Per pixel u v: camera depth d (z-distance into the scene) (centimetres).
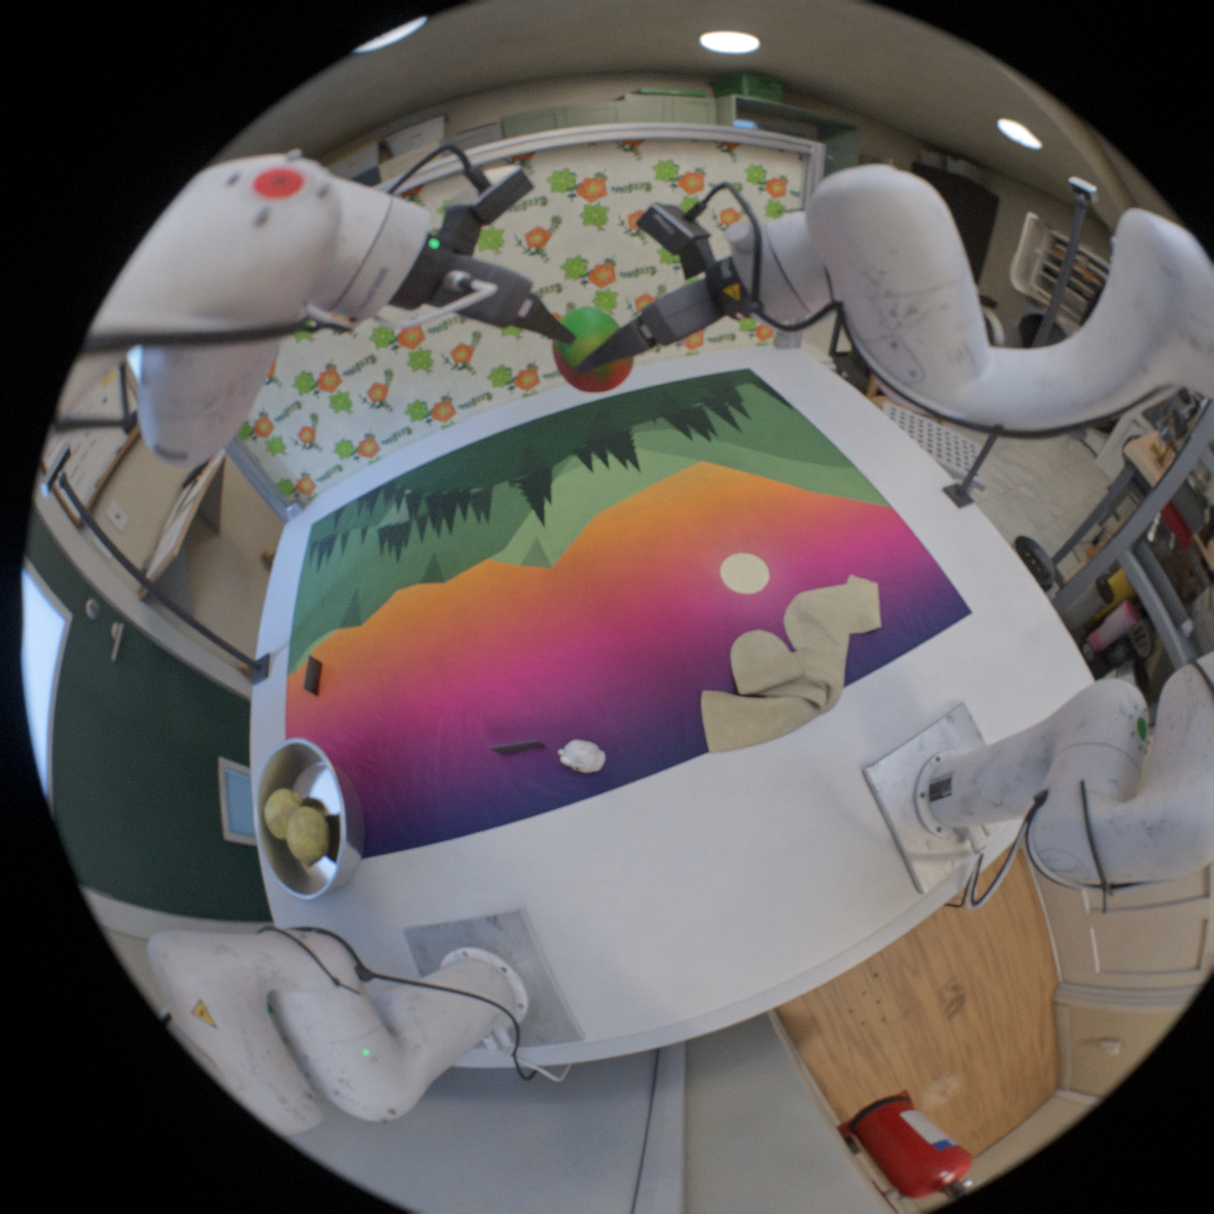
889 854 41.0
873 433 79.9
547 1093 34.2
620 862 42.8
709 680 53.7
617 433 80.0
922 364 14.5
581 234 59.3
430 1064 13.4
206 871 42.0
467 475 76.6
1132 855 9.1
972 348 12.8
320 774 46.3
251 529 115.5
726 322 91.5
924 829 40.7
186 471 68.0
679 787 47.2
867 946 35.4
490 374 81.0
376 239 9.4
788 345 99.7
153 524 51.0
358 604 62.0
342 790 41.1
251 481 61.1
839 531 65.4
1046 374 11.2
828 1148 11.1
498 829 44.6
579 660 55.7
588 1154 16.4
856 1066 61.4
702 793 46.7
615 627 57.9
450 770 48.1
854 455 75.6
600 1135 21.4
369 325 55.2
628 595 60.4
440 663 55.9
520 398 90.4
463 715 52.0
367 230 8.5
